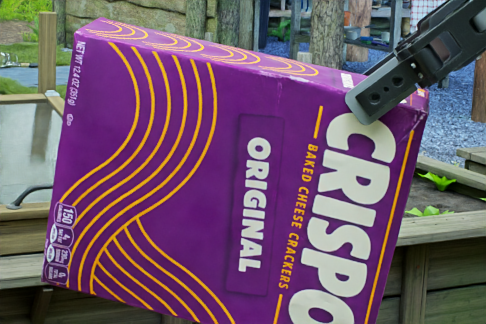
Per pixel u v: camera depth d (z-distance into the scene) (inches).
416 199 126.36
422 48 25.21
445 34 26.19
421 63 25.26
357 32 413.32
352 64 437.98
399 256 107.01
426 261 107.55
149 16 382.34
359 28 413.63
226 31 345.51
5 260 90.74
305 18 541.27
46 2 650.11
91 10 428.71
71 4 447.64
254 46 362.57
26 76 266.51
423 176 132.59
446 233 104.76
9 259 90.86
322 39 295.34
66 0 452.66
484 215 110.97
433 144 281.31
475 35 24.89
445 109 338.43
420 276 107.56
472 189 128.98
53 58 116.18
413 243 103.25
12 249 92.08
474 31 24.91
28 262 90.49
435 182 132.08
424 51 25.17
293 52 425.98
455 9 26.78
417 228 105.29
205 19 344.54
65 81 260.25
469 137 293.32
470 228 106.06
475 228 106.28
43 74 116.02
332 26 294.91
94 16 425.95
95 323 94.38
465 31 24.92
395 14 368.27
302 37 425.43
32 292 91.40
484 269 112.03
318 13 294.48
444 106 344.42
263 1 475.27
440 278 109.73
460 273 110.74
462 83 397.53
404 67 25.92
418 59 25.26
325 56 295.95
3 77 252.92
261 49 477.48
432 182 135.44
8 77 252.36
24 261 90.70
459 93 371.54
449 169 131.94
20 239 92.23
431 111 333.15
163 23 372.62
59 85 249.37
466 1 26.71
